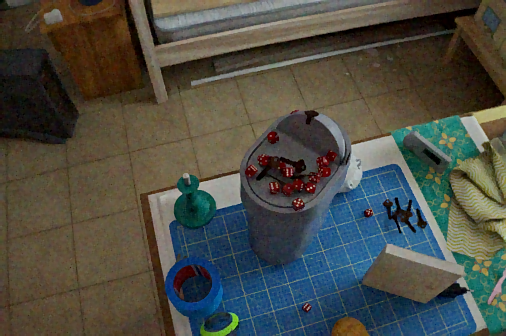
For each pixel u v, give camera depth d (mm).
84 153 2096
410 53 2452
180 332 927
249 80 2333
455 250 1022
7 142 2126
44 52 1798
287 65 2390
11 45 2475
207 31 2005
